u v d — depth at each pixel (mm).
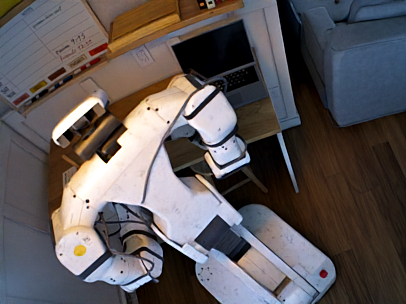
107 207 1172
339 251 1906
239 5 879
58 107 1005
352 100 1756
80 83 973
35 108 868
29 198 1015
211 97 624
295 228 1910
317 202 1956
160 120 574
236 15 1090
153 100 556
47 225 1114
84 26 756
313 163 2008
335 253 1902
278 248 1496
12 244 867
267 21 1188
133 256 655
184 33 1053
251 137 1202
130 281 753
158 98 563
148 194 664
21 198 959
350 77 1553
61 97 972
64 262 521
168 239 825
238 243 1385
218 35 1080
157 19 818
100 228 1283
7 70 659
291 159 2000
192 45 1061
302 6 1767
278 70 1514
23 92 800
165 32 839
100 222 774
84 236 539
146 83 1199
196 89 603
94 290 1390
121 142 537
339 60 1406
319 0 1788
